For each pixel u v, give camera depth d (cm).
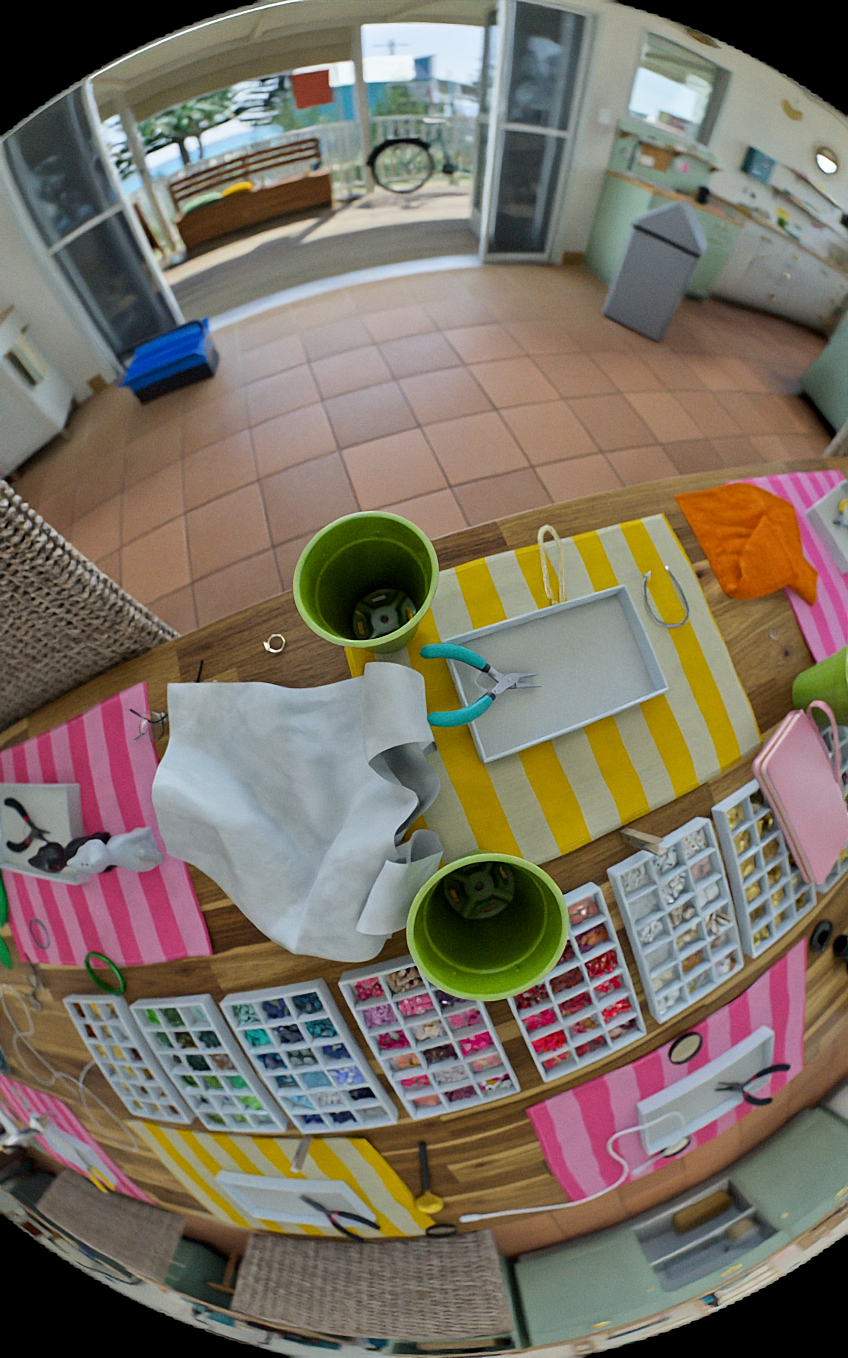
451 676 40.0
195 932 33.6
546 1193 24.5
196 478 132.7
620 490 45.5
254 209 183.1
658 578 42.6
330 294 162.7
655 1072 29.7
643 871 35.3
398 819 29.5
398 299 160.0
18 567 23.6
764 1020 30.4
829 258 103.4
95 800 36.3
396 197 215.7
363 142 159.9
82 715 38.3
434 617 41.3
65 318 97.1
